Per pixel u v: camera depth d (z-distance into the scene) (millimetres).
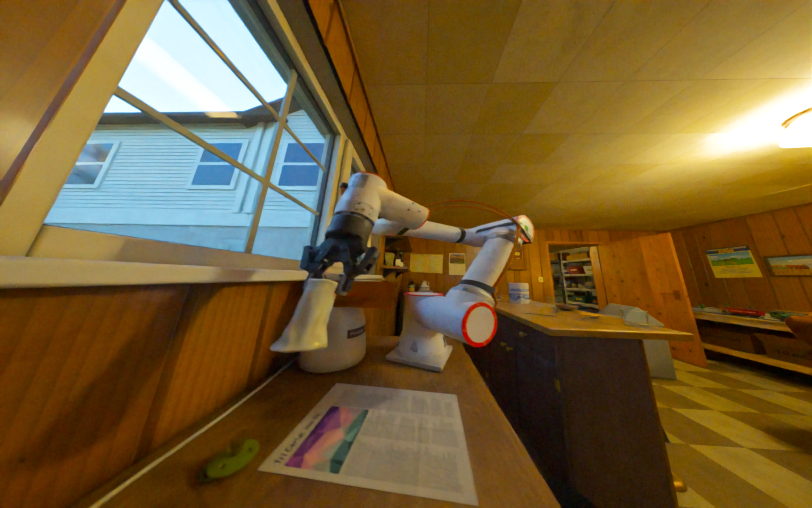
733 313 1882
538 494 184
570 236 3124
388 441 238
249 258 417
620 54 726
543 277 2985
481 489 187
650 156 1303
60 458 161
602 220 2676
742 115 971
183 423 246
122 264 171
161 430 225
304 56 572
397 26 663
